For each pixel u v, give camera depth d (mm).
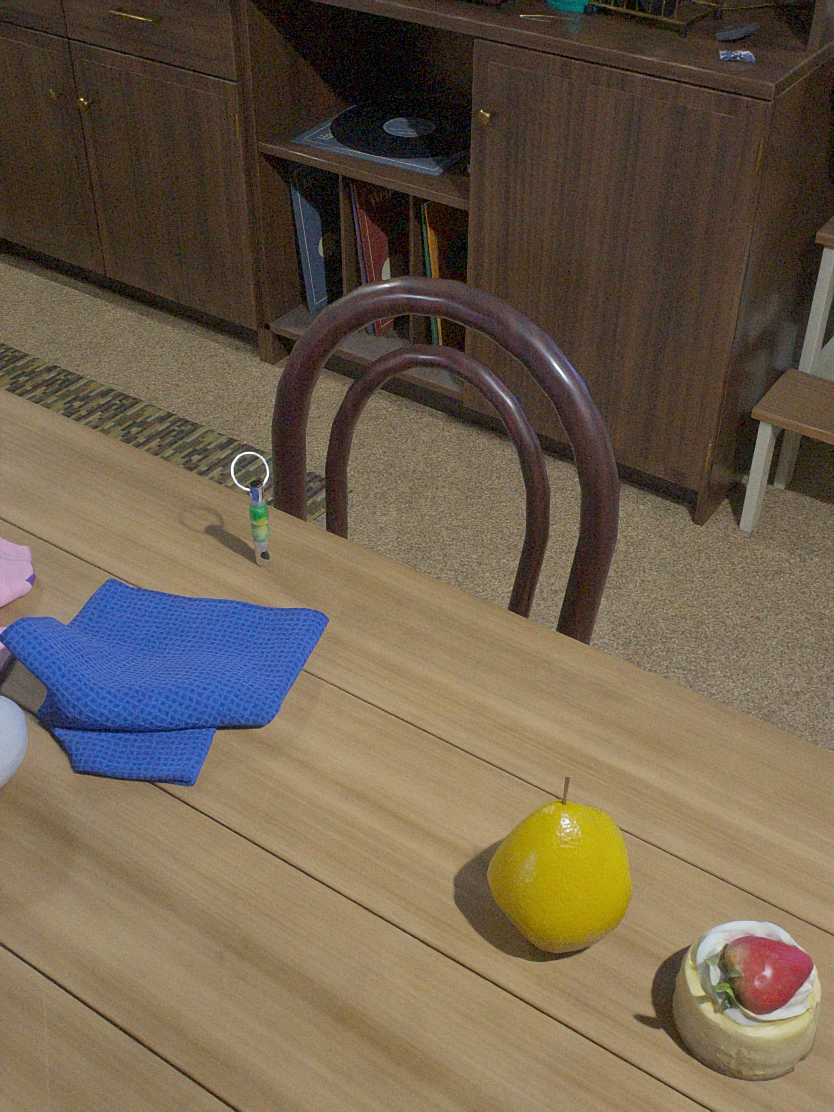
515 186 2126
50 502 1095
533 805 843
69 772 863
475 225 2215
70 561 1035
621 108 1948
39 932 767
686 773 865
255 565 1032
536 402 2341
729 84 1833
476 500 2360
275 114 2442
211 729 886
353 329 1140
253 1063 703
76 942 761
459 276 2523
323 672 938
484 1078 697
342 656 951
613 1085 694
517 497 2367
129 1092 690
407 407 2601
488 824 831
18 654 867
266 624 967
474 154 2141
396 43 2668
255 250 2572
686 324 2079
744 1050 683
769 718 1940
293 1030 718
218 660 924
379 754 877
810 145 2033
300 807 841
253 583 1015
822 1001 734
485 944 762
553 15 2030
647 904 784
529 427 1101
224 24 2296
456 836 823
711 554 2242
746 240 1947
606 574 1122
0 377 2672
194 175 2533
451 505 2347
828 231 2084
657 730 896
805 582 2185
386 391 2646
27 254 3089
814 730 1921
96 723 867
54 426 1185
